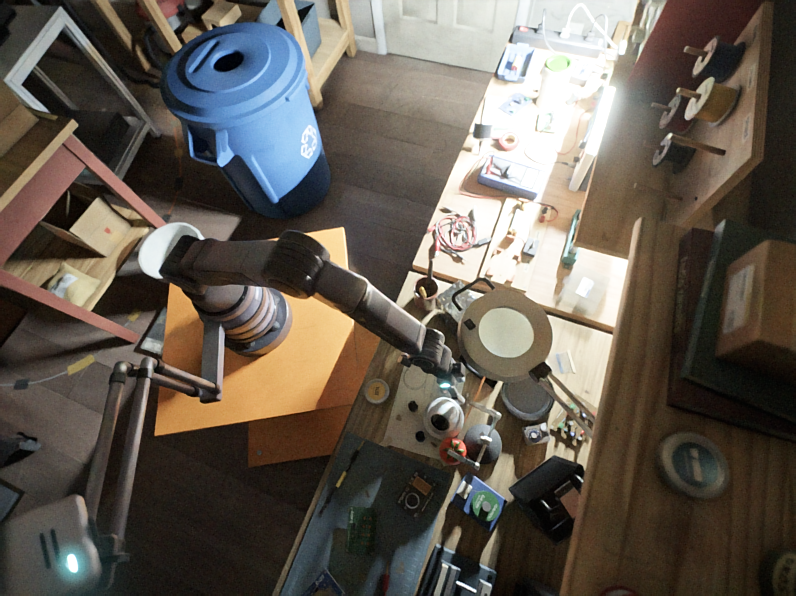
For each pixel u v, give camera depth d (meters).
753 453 0.407
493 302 0.685
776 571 0.345
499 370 0.639
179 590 1.531
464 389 0.956
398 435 0.926
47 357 1.967
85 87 2.766
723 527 0.384
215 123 1.513
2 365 1.970
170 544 1.596
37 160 1.306
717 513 0.389
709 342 0.408
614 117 0.866
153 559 1.580
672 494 0.399
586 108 1.275
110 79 2.117
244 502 1.635
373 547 0.829
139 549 1.598
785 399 0.382
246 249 0.647
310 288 0.579
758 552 0.375
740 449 0.409
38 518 0.406
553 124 1.235
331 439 1.692
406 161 2.273
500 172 1.154
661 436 0.420
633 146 0.831
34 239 1.897
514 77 1.319
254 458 1.687
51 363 1.952
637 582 0.373
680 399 0.407
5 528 0.391
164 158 2.435
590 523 0.394
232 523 1.608
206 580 1.537
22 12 1.822
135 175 2.399
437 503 0.863
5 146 1.316
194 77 1.567
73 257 1.836
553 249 1.085
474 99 2.423
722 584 0.368
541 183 1.132
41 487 1.724
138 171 2.410
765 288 0.365
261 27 1.676
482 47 2.374
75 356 1.957
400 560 0.827
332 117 2.458
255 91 1.520
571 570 0.382
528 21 2.152
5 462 1.780
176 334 1.155
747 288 0.387
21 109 1.319
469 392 0.953
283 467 1.676
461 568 0.804
